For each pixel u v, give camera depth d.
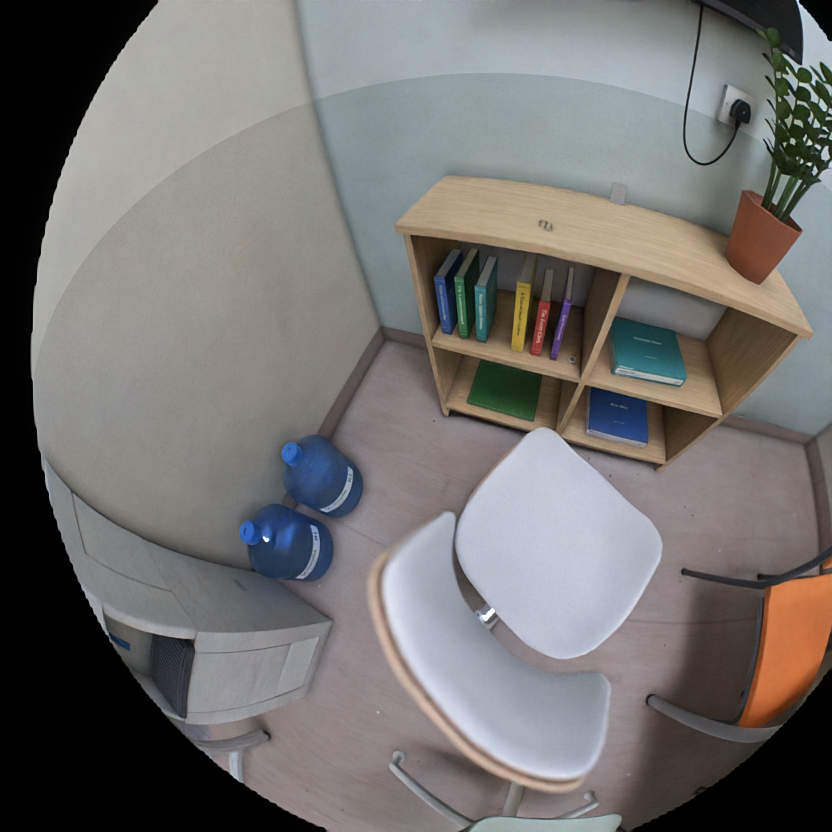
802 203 0.399
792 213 0.434
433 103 0.608
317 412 1.034
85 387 0.205
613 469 1.033
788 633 0.259
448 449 1.115
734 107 0.344
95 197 0.158
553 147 0.613
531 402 1.115
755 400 0.914
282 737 0.378
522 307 0.692
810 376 0.699
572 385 0.872
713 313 0.740
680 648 0.592
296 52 0.505
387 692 0.582
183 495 0.471
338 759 0.381
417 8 0.429
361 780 0.336
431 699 0.180
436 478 1.043
